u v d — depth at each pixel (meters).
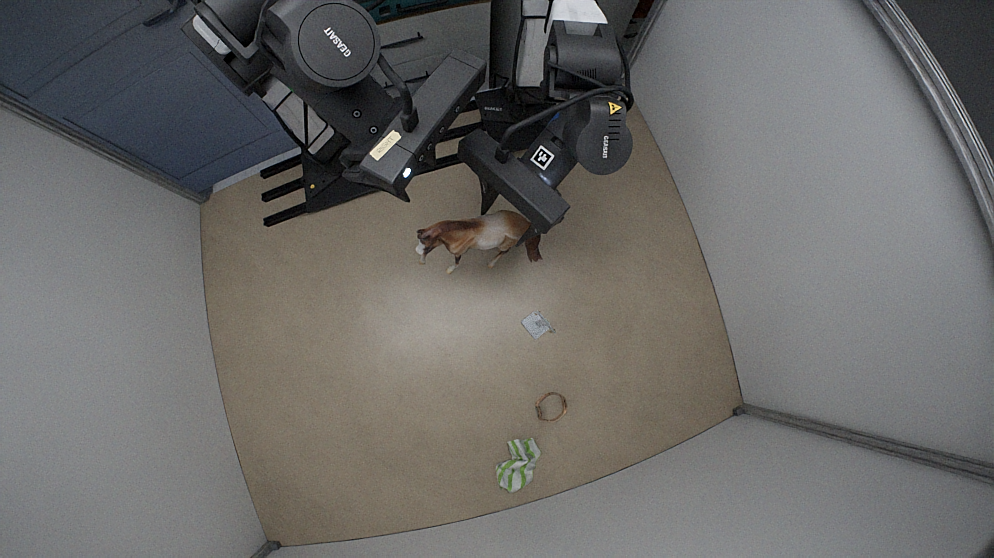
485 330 0.695
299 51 0.148
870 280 0.329
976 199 0.179
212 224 0.723
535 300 0.706
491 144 0.307
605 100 0.264
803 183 0.406
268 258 0.711
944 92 0.180
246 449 0.638
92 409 0.340
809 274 0.437
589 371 0.685
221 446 0.596
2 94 0.245
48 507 0.233
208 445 0.560
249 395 0.659
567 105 0.256
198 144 1.330
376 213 0.731
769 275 0.532
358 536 0.614
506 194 0.312
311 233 0.722
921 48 0.185
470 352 0.688
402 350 0.685
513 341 0.692
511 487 0.608
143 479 0.384
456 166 0.751
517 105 0.679
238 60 0.315
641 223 0.738
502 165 0.301
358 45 0.167
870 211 0.308
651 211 0.744
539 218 0.302
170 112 1.072
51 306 0.313
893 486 0.258
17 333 0.258
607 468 0.651
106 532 0.290
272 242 0.717
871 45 0.237
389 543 0.580
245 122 1.359
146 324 0.494
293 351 0.679
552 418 0.668
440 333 0.693
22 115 0.280
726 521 0.367
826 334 0.421
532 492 0.641
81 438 0.308
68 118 0.811
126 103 0.912
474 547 0.517
